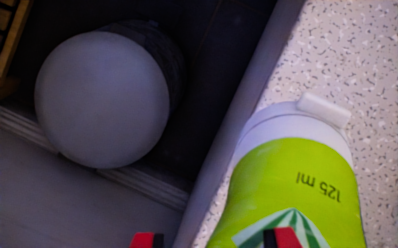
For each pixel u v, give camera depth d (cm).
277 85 42.4
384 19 40.8
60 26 129.6
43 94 103.0
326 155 16.4
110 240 100.8
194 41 127.7
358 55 41.5
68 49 101.3
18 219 94.6
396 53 41.2
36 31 130.3
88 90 101.0
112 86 100.6
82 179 116.8
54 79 102.0
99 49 100.5
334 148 16.9
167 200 122.5
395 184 43.0
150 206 118.5
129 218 110.5
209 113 130.5
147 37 111.1
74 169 119.2
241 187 15.7
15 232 91.0
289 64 42.0
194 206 90.7
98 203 110.7
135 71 100.5
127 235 104.6
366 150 42.7
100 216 106.7
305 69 42.0
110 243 99.9
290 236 13.0
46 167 114.9
